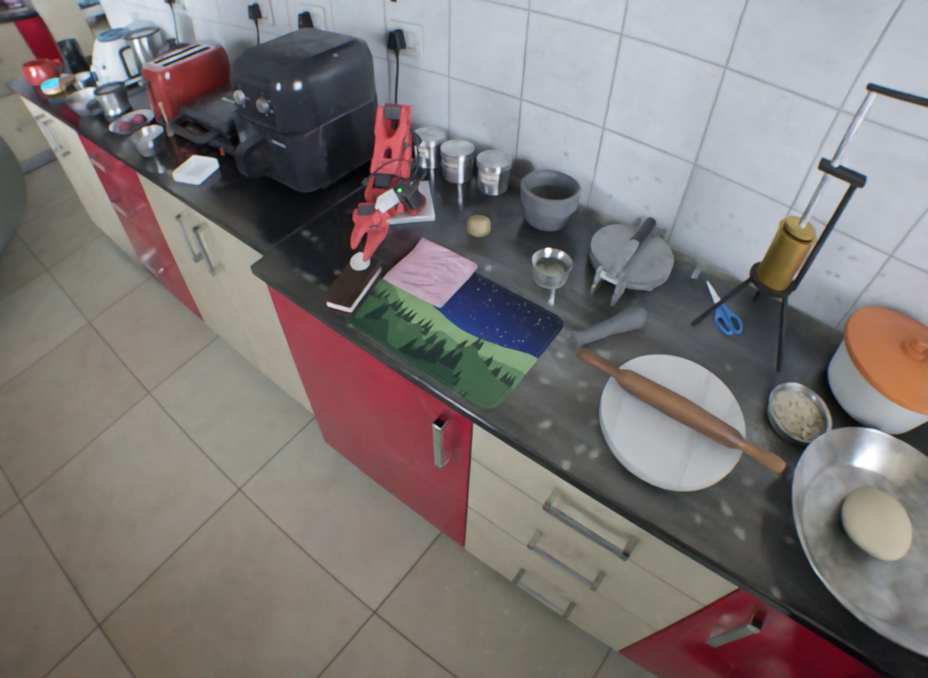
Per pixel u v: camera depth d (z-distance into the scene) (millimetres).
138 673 1197
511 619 1351
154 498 1541
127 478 1580
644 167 1001
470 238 1071
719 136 860
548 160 1141
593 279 998
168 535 1464
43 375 1846
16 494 1511
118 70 1620
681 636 905
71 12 2648
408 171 990
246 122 1093
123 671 1198
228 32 1548
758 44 718
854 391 752
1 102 2590
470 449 947
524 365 858
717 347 891
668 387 795
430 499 1285
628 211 1093
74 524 1458
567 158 1106
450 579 1425
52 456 1613
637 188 1043
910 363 704
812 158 772
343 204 1146
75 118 1529
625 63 884
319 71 982
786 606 596
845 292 870
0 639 1234
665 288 987
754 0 681
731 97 801
